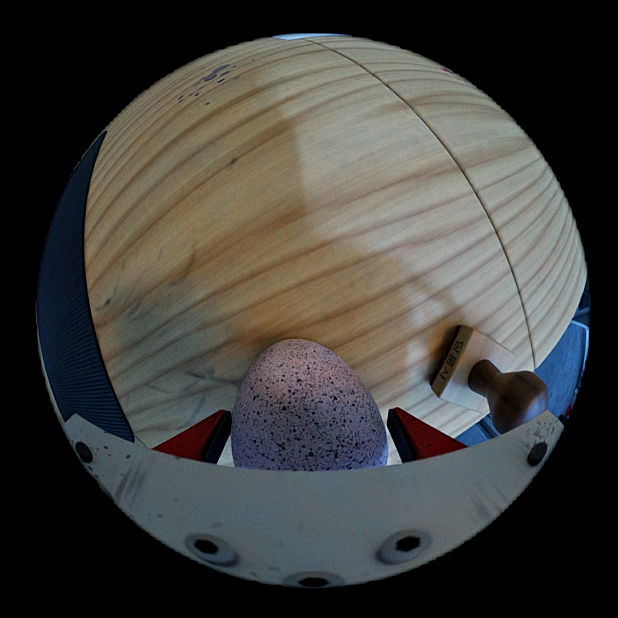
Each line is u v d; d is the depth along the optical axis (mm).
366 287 113
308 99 102
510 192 101
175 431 129
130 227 116
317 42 90
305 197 109
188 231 114
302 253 113
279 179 109
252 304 117
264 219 112
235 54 94
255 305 117
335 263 112
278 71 99
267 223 112
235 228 113
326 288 114
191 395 125
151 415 130
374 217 109
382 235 110
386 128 102
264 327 118
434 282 111
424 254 109
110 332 125
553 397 983
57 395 143
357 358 117
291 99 102
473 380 95
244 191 110
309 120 104
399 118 100
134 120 105
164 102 103
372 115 101
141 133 107
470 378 97
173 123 106
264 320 117
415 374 116
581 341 911
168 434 130
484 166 100
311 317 116
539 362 111
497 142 96
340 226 110
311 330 117
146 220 115
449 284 110
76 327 124
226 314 118
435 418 119
